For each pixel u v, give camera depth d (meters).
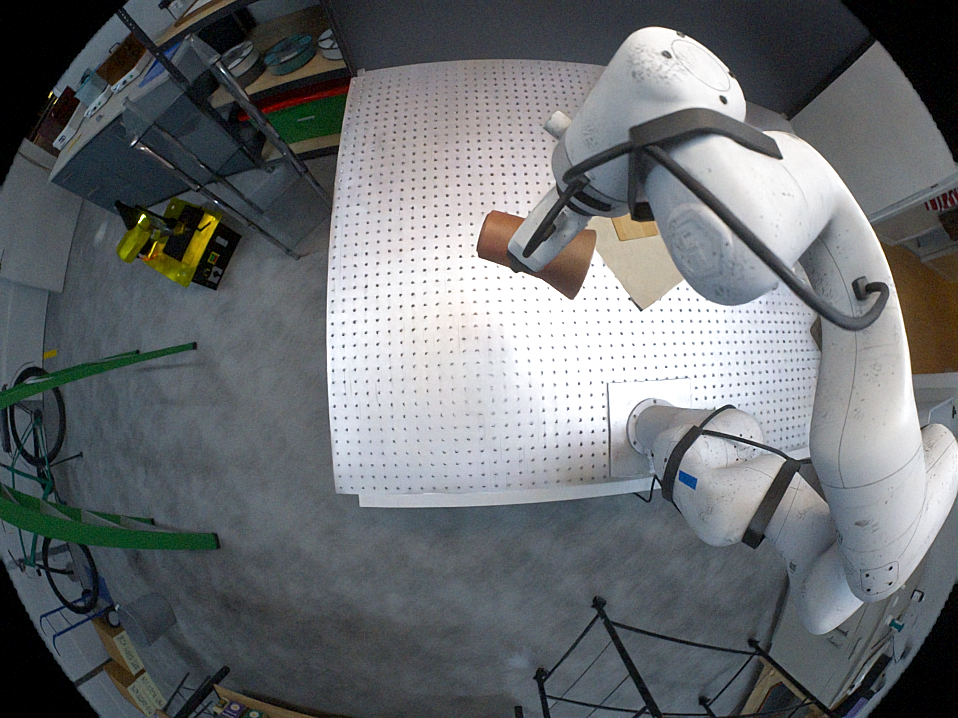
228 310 1.468
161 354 1.217
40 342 1.401
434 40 0.700
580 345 0.762
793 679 0.889
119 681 0.957
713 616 1.424
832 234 0.152
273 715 1.173
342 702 1.397
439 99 0.783
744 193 0.119
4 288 0.776
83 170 0.808
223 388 1.455
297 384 1.458
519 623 1.425
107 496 1.426
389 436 0.754
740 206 0.122
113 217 1.489
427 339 0.761
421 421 0.755
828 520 0.265
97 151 0.767
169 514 1.430
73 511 0.816
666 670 1.411
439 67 0.787
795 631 1.158
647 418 0.689
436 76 0.791
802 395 0.760
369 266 0.766
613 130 0.164
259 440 1.448
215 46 0.822
